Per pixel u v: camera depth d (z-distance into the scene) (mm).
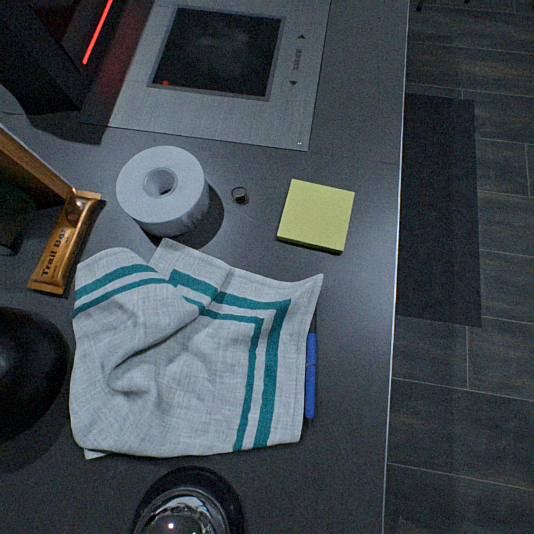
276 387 299
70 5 366
